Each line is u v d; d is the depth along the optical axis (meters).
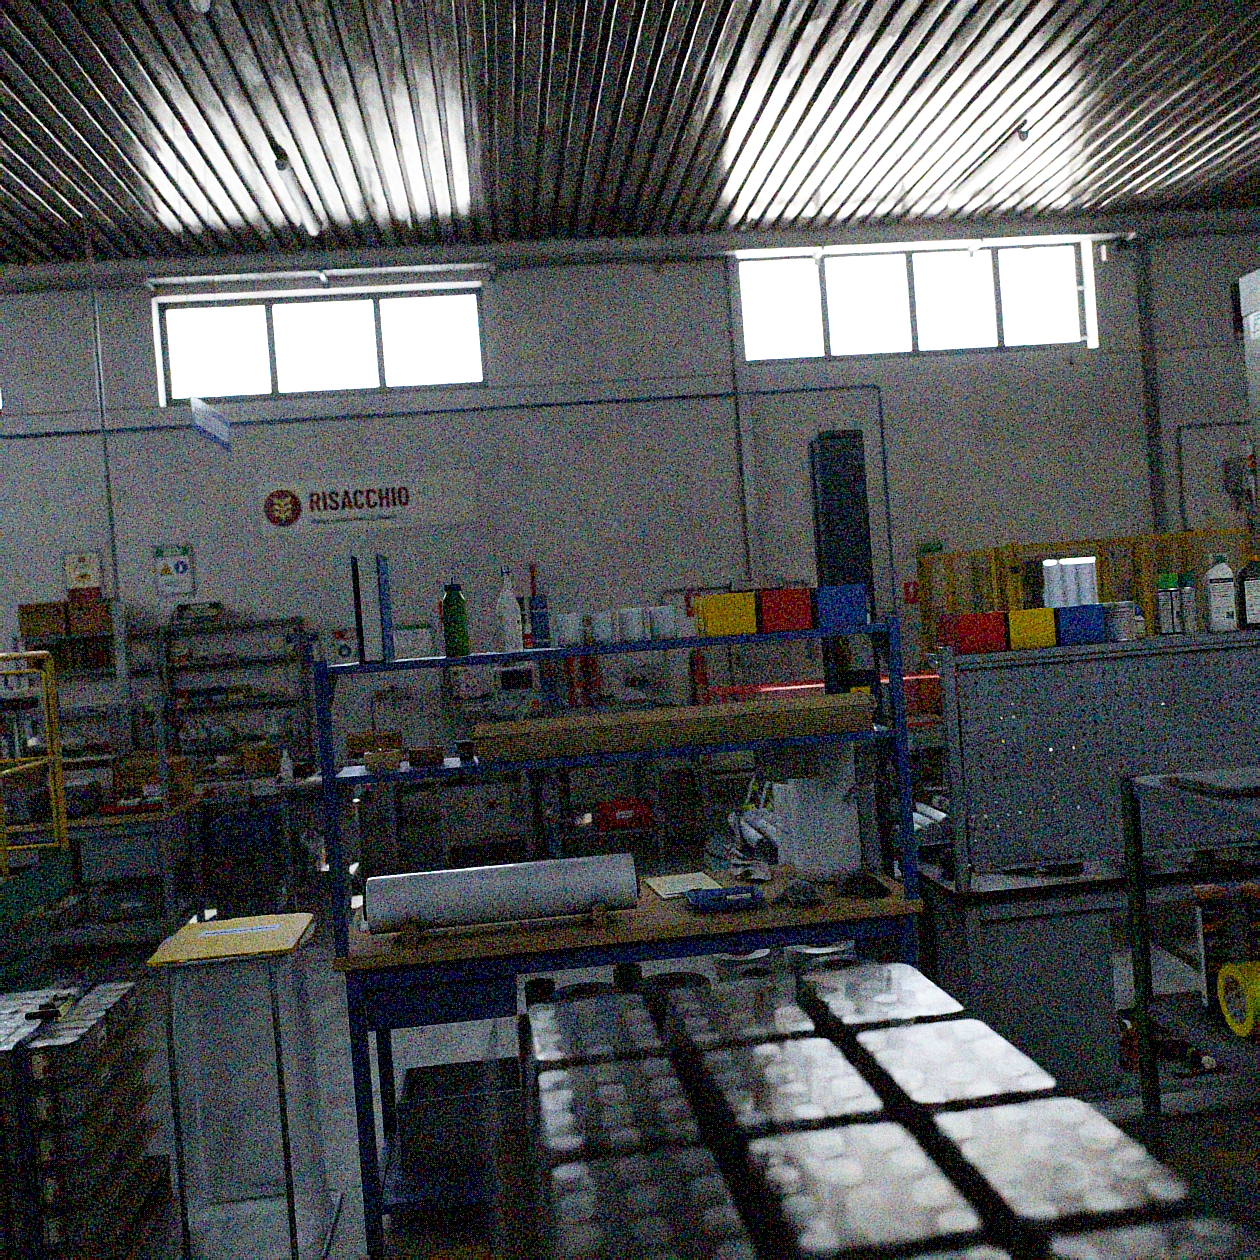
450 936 3.689
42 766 7.610
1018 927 3.908
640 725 3.688
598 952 3.658
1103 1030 3.939
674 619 3.762
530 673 9.078
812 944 4.133
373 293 11.637
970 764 3.852
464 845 9.311
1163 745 3.914
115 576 9.786
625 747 3.682
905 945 3.740
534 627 10.312
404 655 11.496
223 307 11.516
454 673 10.218
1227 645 3.917
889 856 5.782
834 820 4.009
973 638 3.880
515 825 9.332
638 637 3.755
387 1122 4.155
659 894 4.026
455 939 3.663
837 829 4.011
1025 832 3.871
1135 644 3.887
